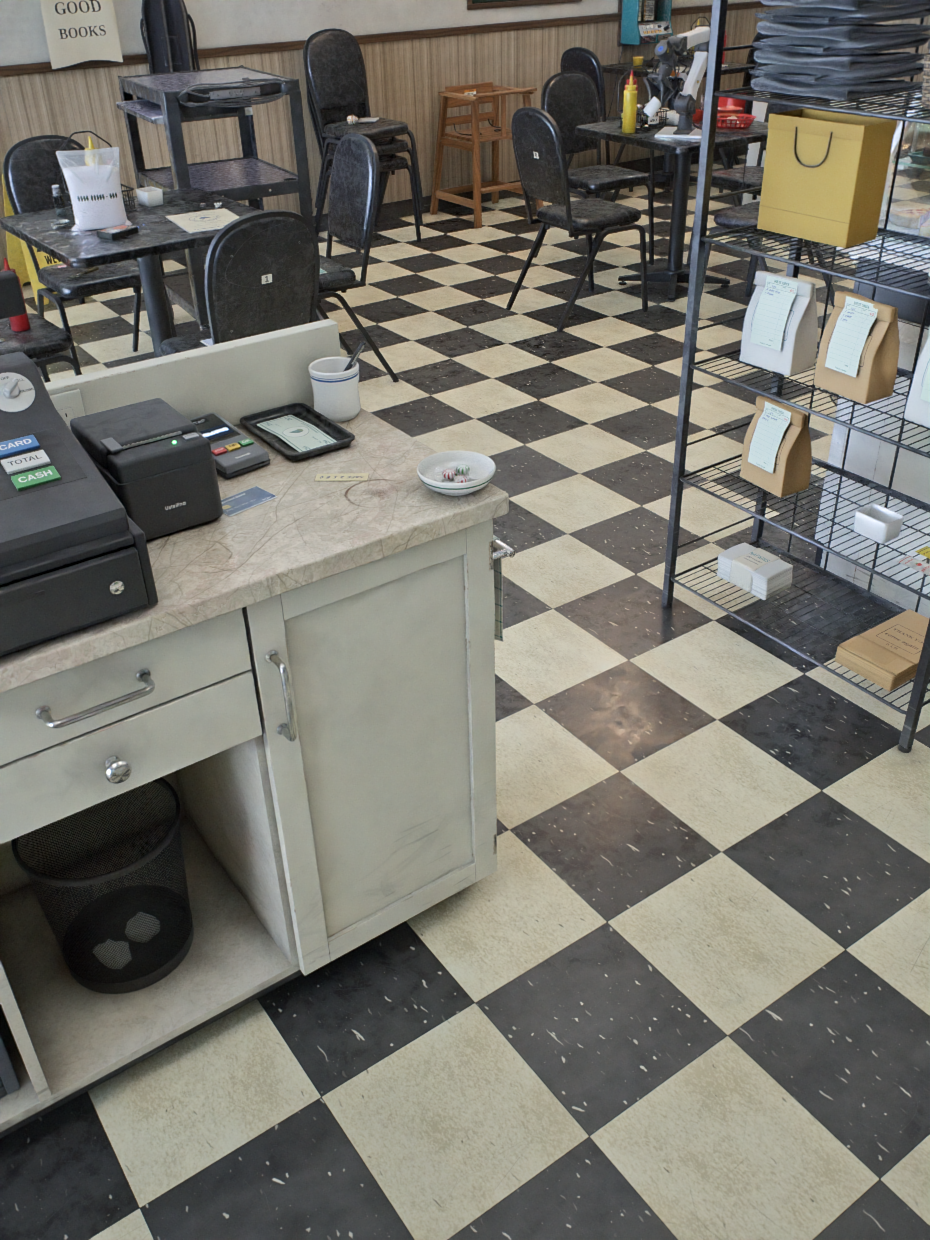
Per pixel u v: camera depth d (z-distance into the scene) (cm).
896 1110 170.7
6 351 349.9
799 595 280.9
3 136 543.2
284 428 180.8
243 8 583.3
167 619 135.4
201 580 141.0
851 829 223.0
